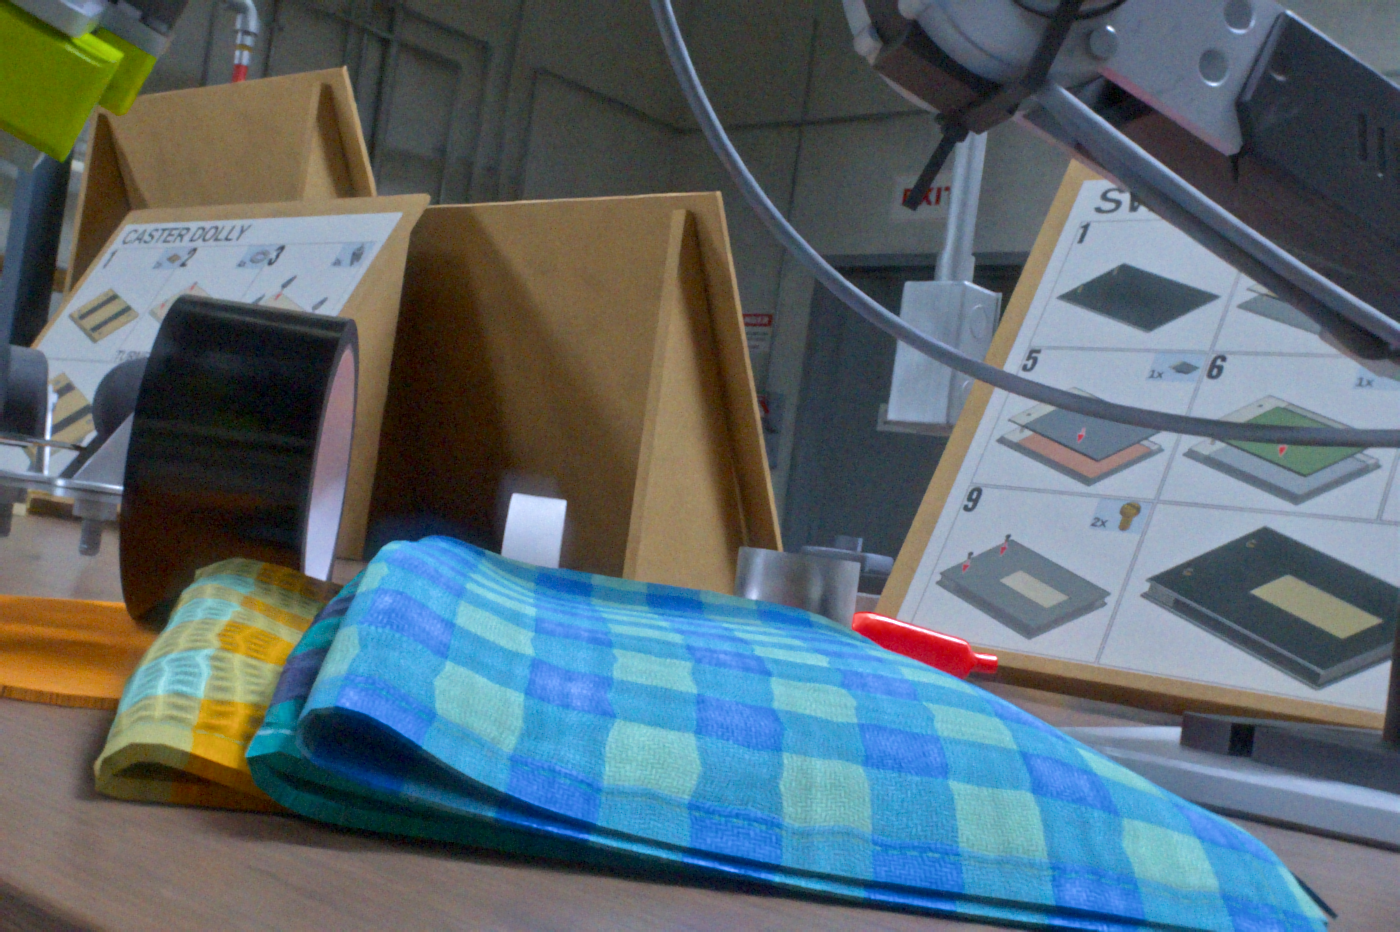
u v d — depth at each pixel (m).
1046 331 0.859
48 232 1.742
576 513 1.361
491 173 6.577
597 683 0.247
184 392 0.430
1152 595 0.729
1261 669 0.681
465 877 0.208
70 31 0.316
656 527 1.155
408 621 0.238
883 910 0.224
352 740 0.223
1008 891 0.227
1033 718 0.282
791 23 7.055
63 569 0.693
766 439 6.733
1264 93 0.398
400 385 1.455
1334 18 5.506
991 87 0.404
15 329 1.722
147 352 1.392
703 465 1.189
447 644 0.239
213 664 0.264
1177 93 0.397
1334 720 0.637
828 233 6.779
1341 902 0.287
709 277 1.173
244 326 0.448
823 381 6.796
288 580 0.386
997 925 0.225
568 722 0.234
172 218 1.532
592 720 0.236
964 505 0.818
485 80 6.419
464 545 0.370
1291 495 0.723
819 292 6.755
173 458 0.426
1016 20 0.387
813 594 0.584
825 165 6.835
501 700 0.233
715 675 0.260
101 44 0.332
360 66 5.980
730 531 1.218
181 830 0.212
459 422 1.419
